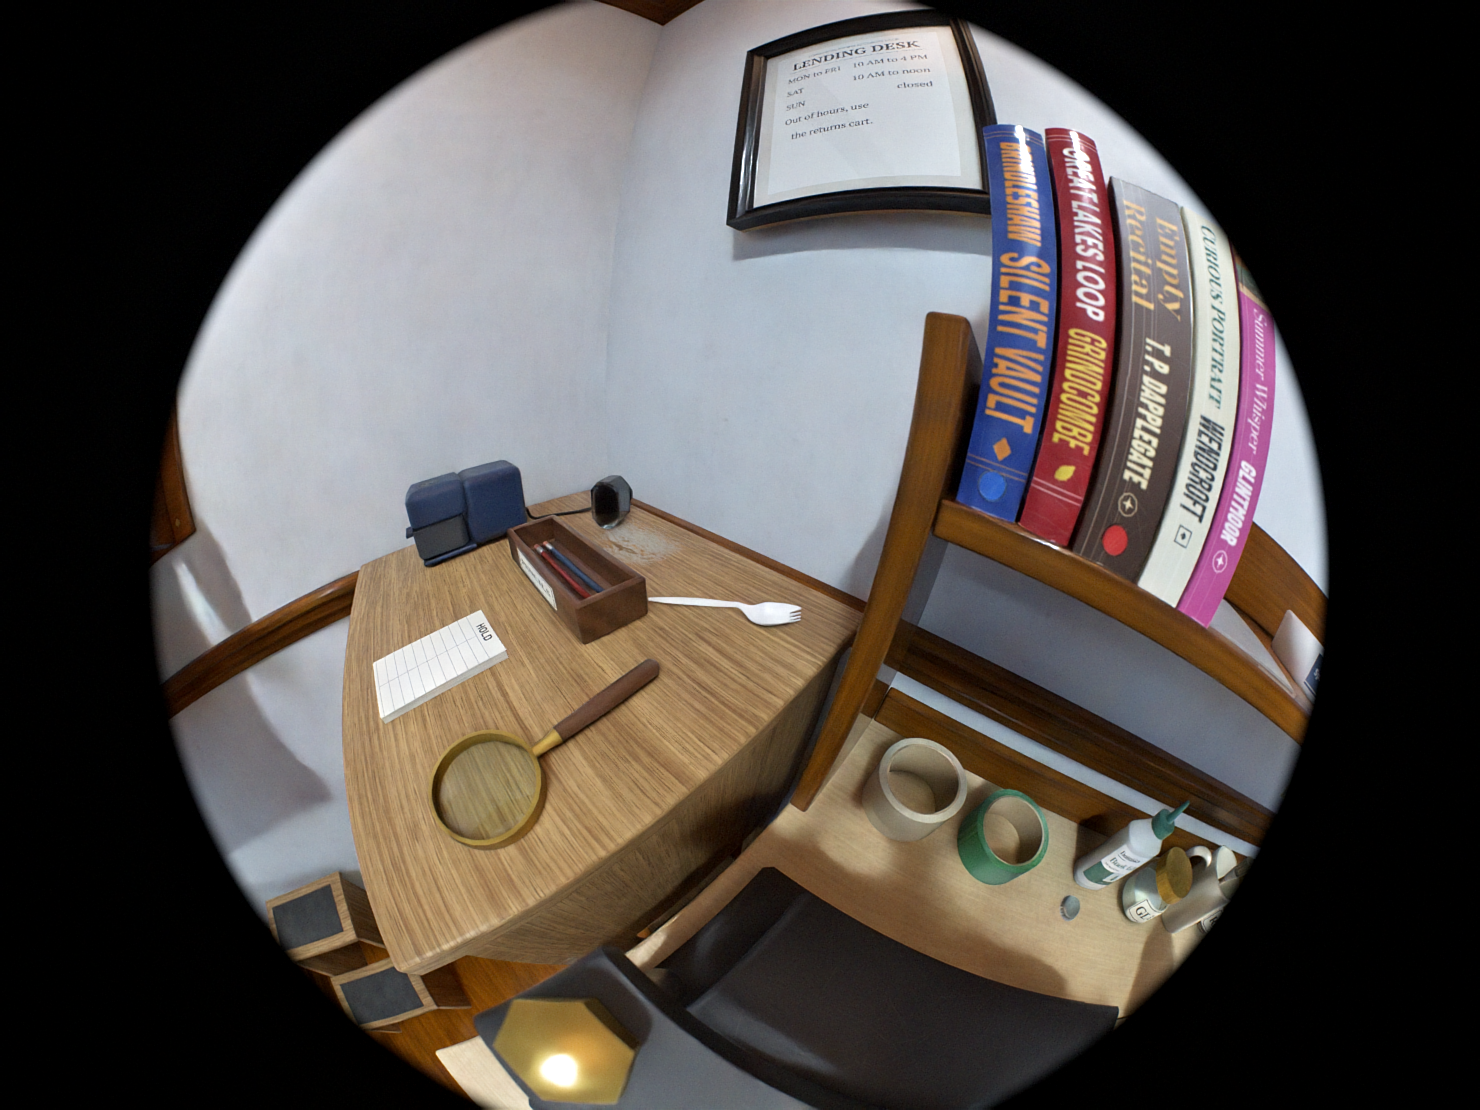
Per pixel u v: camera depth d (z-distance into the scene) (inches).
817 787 9.94
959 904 7.02
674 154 11.52
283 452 7.08
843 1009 3.03
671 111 9.54
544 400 20.27
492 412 17.78
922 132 4.61
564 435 22.62
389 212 5.36
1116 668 7.95
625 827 5.92
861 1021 2.68
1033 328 3.32
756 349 14.56
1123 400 2.67
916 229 7.85
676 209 13.54
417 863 3.58
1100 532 3.61
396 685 7.13
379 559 13.66
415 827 4.26
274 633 8.07
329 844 9.95
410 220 6.82
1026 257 2.77
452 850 4.24
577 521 19.41
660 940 6.58
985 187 4.70
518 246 13.14
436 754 6.11
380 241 6.21
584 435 23.88
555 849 5.12
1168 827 3.25
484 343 15.20
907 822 9.14
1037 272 2.80
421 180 5.37
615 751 7.57
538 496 22.92
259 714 6.52
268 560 7.54
